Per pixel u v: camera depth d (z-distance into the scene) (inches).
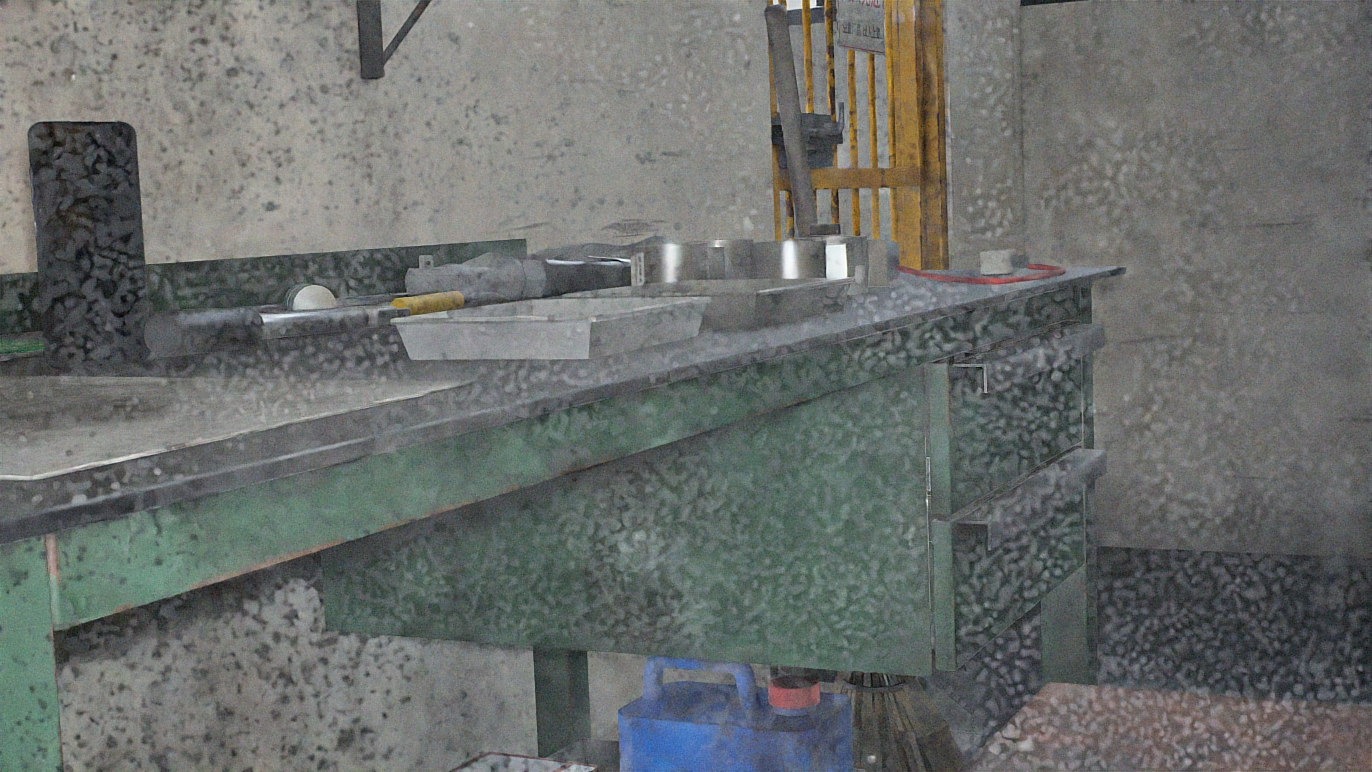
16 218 62.09
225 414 31.39
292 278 72.83
